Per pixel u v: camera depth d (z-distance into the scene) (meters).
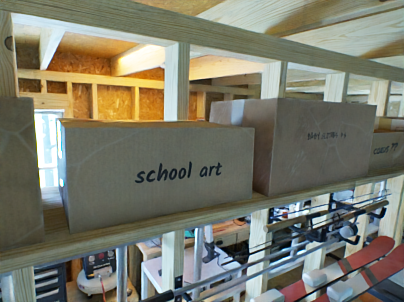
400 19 1.082
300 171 0.638
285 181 0.613
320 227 0.920
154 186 0.450
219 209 0.507
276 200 0.580
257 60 0.940
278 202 0.585
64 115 2.355
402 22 1.077
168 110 0.791
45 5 0.543
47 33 1.161
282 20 0.838
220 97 3.395
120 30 0.628
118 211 0.423
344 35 1.276
